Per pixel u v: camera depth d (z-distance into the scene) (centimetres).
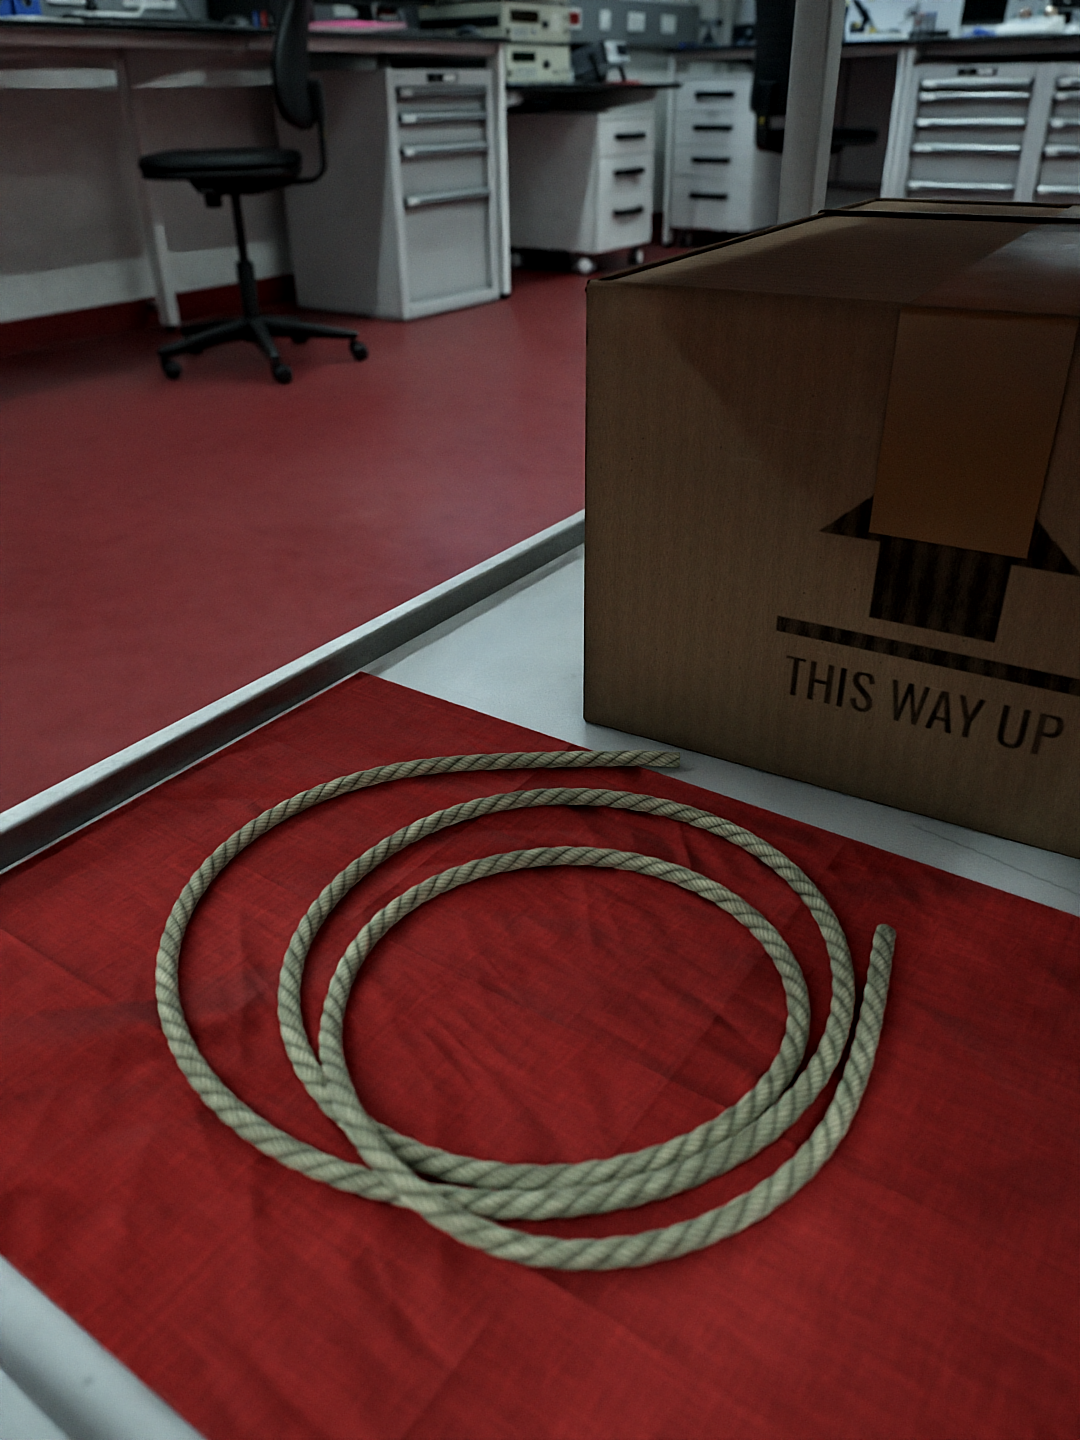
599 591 41.7
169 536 210.5
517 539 206.6
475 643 51.7
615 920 34.2
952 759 37.3
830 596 36.9
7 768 138.6
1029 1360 22.2
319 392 309.7
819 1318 23.1
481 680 48.5
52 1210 25.5
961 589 34.5
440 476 240.9
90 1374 22.4
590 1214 25.3
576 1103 28.0
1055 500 32.0
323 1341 22.8
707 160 541.8
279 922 34.3
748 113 524.6
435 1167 25.8
